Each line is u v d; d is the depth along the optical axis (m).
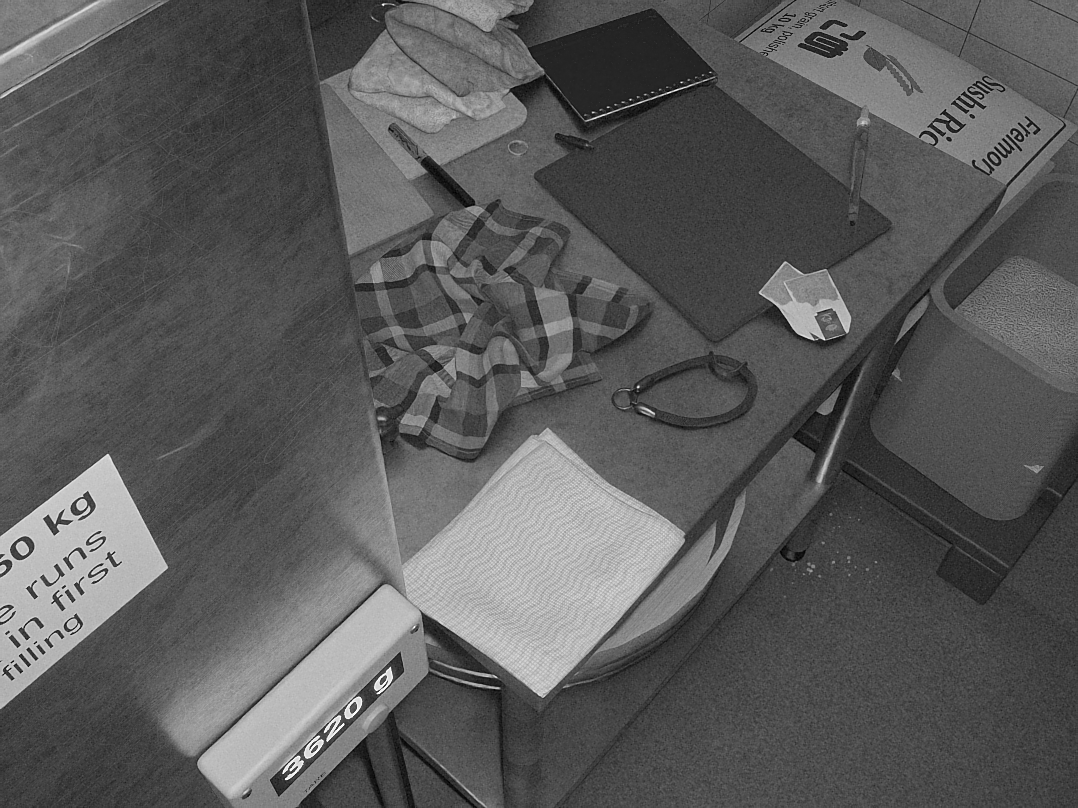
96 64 0.365
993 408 1.509
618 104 1.168
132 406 0.471
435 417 0.960
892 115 1.806
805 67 1.867
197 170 0.425
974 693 1.624
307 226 0.493
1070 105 1.924
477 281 1.039
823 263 1.066
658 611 1.428
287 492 0.605
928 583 1.719
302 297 0.519
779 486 1.554
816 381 0.995
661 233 1.085
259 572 0.630
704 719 1.599
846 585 1.715
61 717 0.560
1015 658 1.654
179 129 0.407
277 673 0.720
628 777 1.553
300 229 0.490
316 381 0.566
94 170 0.388
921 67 1.867
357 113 1.173
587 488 0.924
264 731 0.706
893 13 2.043
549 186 1.118
